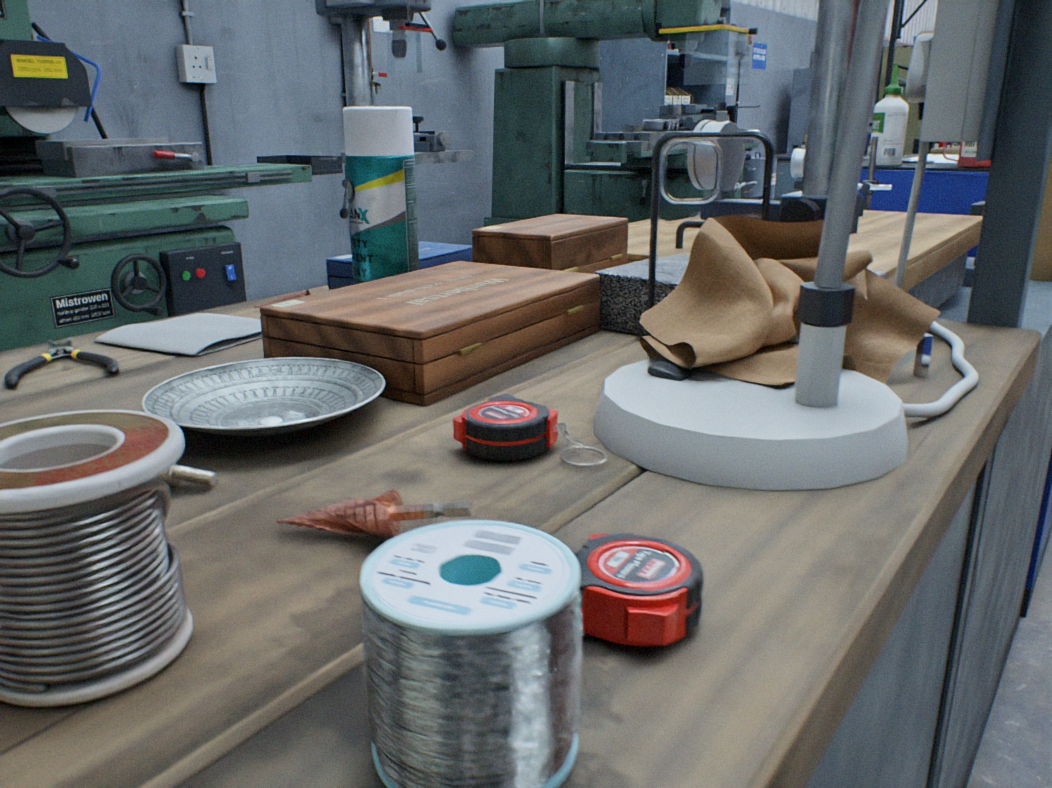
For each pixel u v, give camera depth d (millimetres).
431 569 239
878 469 443
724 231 560
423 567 240
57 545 263
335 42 3462
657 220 608
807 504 415
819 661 296
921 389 586
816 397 473
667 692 280
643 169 3576
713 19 3385
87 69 2700
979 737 1477
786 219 660
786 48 7321
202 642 310
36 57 1972
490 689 216
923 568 421
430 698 218
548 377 627
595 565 312
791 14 7359
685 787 241
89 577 270
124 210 1964
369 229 773
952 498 463
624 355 676
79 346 717
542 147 3736
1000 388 587
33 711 274
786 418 457
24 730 266
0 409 562
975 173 1750
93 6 2682
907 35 10469
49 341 707
